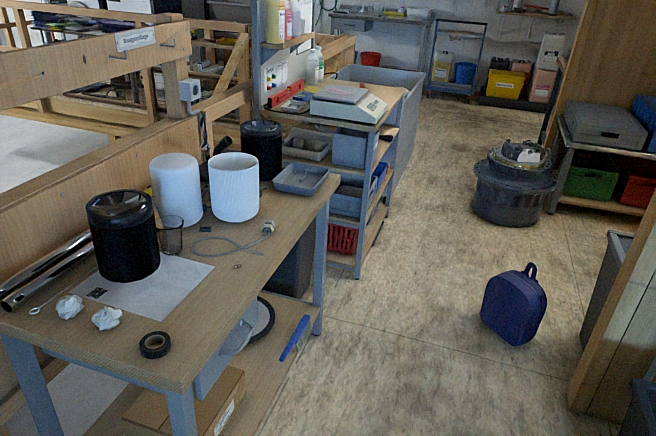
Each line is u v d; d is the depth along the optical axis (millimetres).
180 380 918
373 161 2340
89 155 1455
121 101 5021
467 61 6185
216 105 2015
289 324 1963
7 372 1242
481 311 2294
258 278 1215
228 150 1886
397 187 3603
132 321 1054
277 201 1592
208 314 1087
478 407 1862
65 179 1311
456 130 4881
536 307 2046
